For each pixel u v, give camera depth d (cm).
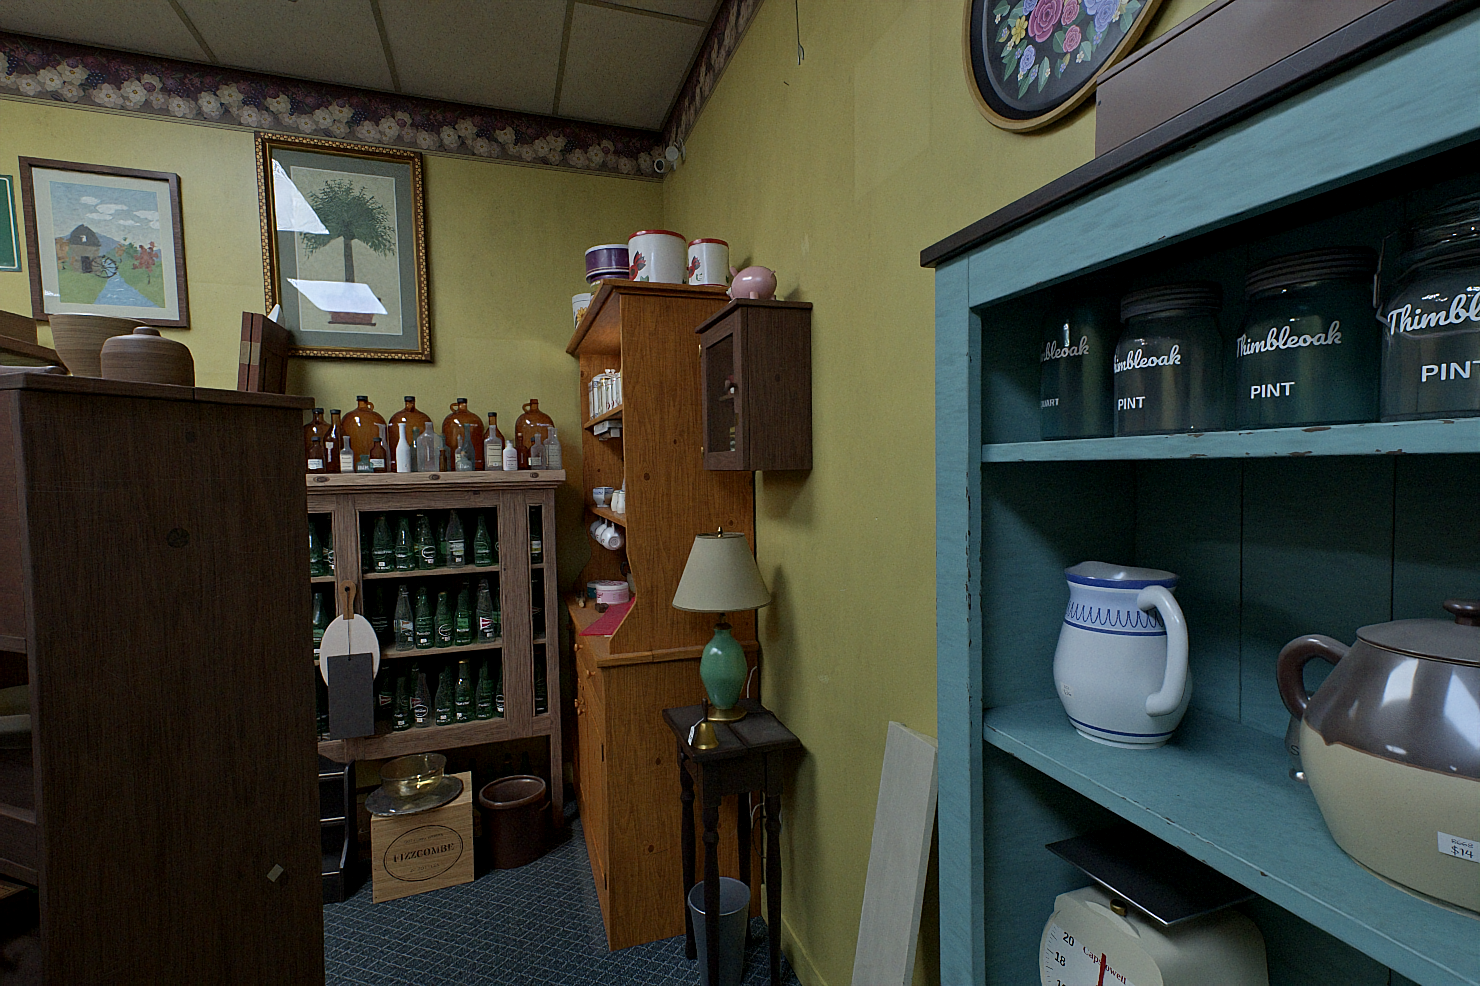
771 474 209.8
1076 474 84.6
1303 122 43.6
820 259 173.7
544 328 315.1
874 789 156.7
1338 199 62.5
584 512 317.6
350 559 257.8
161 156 269.6
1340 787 48.2
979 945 77.7
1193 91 53.1
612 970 205.0
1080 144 96.7
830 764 177.8
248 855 103.6
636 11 242.7
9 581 84.0
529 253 311.9
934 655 132.9
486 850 259.4
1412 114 38.7
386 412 296.4
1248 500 74.6
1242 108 45.9
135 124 266.9
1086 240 59.2
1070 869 86.6
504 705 277.3
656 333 211.0
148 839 92.6
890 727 142.2
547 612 281.2
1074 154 97.7
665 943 215.8
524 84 288.0
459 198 302.1
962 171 120.6
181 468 95.4
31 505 82.1
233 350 278.8
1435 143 37.9
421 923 228.5
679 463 214.9
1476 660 44.2
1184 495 81.4
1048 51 101.4
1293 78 43.0
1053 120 98.6
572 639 304.7
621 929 213.4
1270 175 45.5
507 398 311.3
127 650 90.2
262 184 276.6
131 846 90.9
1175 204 51.6
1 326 238.0
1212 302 61.0
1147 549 86.2
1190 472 80.6
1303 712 56.7
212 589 98.8
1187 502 81.0
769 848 188.9
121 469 89.5
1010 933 84.1
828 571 175.0
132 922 91.2
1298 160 43.9
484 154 304.5
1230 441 50.3
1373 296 47.7
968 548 75.4
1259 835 53.9
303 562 110.4
